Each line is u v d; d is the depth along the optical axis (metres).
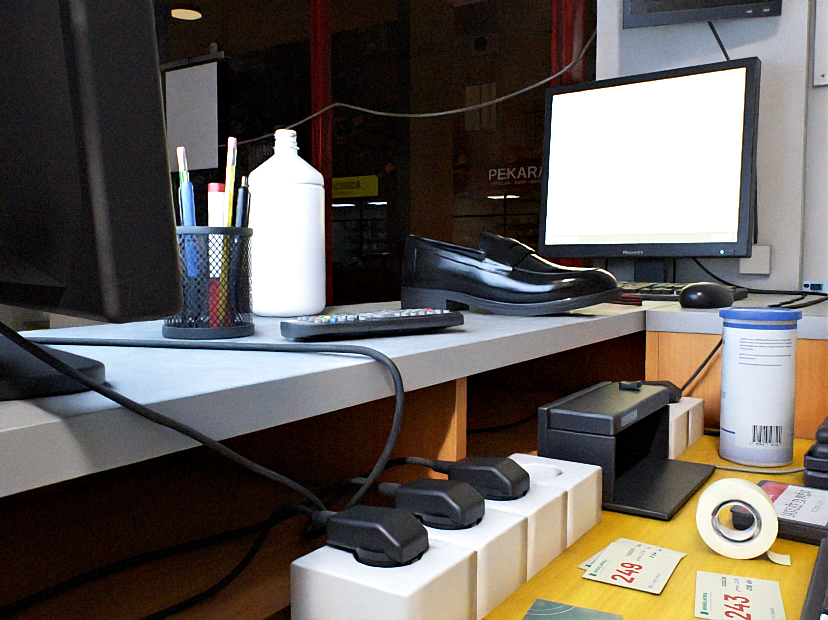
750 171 1.444
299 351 0.562
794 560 0.553
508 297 0.937
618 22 1.899
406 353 0.561
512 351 0.702
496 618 0.464
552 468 0.638
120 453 0.357
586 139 1.651
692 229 1.505
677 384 1.019
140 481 0.750
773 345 0.789
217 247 0.655
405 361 0.554
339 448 0.717
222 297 0.673
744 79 1.456
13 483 0.314
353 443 0.708
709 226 1.486
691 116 1.515
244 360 0.522
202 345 0.584
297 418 0.459
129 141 0.213
